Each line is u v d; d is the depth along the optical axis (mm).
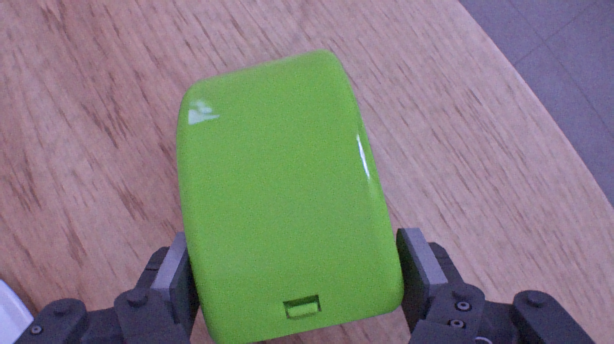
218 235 134
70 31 236
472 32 216
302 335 201
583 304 191
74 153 225
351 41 220
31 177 225
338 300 131
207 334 205
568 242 196
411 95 214
